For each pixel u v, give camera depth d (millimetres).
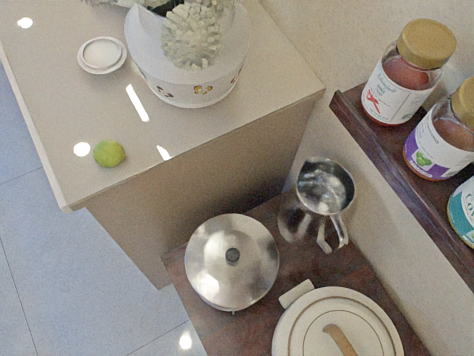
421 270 678
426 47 395
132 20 563
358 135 494
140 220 792
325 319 663
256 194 1041
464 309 618
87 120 639
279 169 968
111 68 650
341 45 605
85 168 602
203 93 593
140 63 562
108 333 1311
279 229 839
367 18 530
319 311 669
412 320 784
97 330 1314
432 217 435
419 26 406
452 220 429
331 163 700
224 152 728
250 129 676
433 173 442
